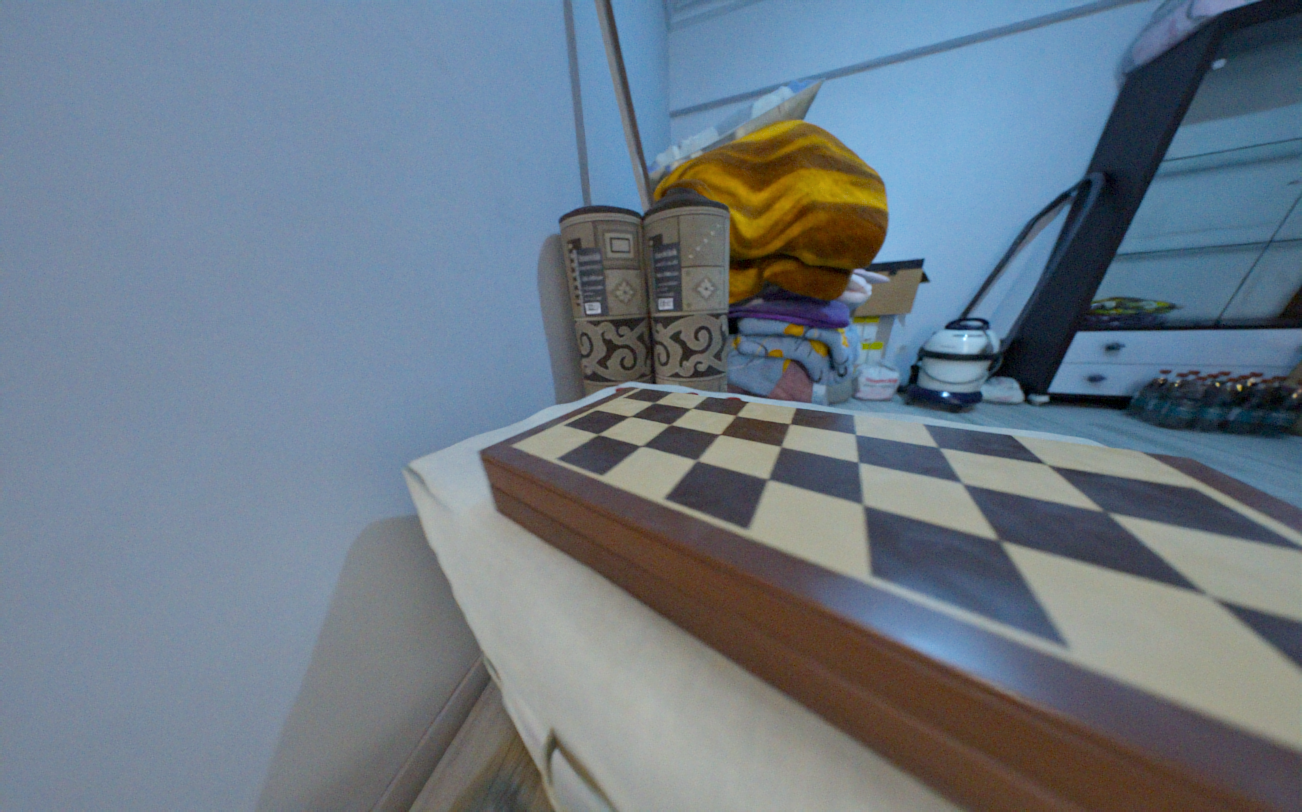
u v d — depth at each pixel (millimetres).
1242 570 95
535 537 207
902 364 2243
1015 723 72
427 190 429
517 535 212
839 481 154
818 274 892
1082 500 130
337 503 345
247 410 275
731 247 813
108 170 208
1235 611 84
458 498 270
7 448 183
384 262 380
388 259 384
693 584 124
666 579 134
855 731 101
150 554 231
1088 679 71
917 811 89
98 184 205
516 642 188
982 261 1906
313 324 317
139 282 221
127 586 223
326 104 318
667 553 127
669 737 118
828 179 762
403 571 423
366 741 387
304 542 318
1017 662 75
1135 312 1531
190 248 242
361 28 345
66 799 205
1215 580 93
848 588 97
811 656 101
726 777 105
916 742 89
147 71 220
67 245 197
